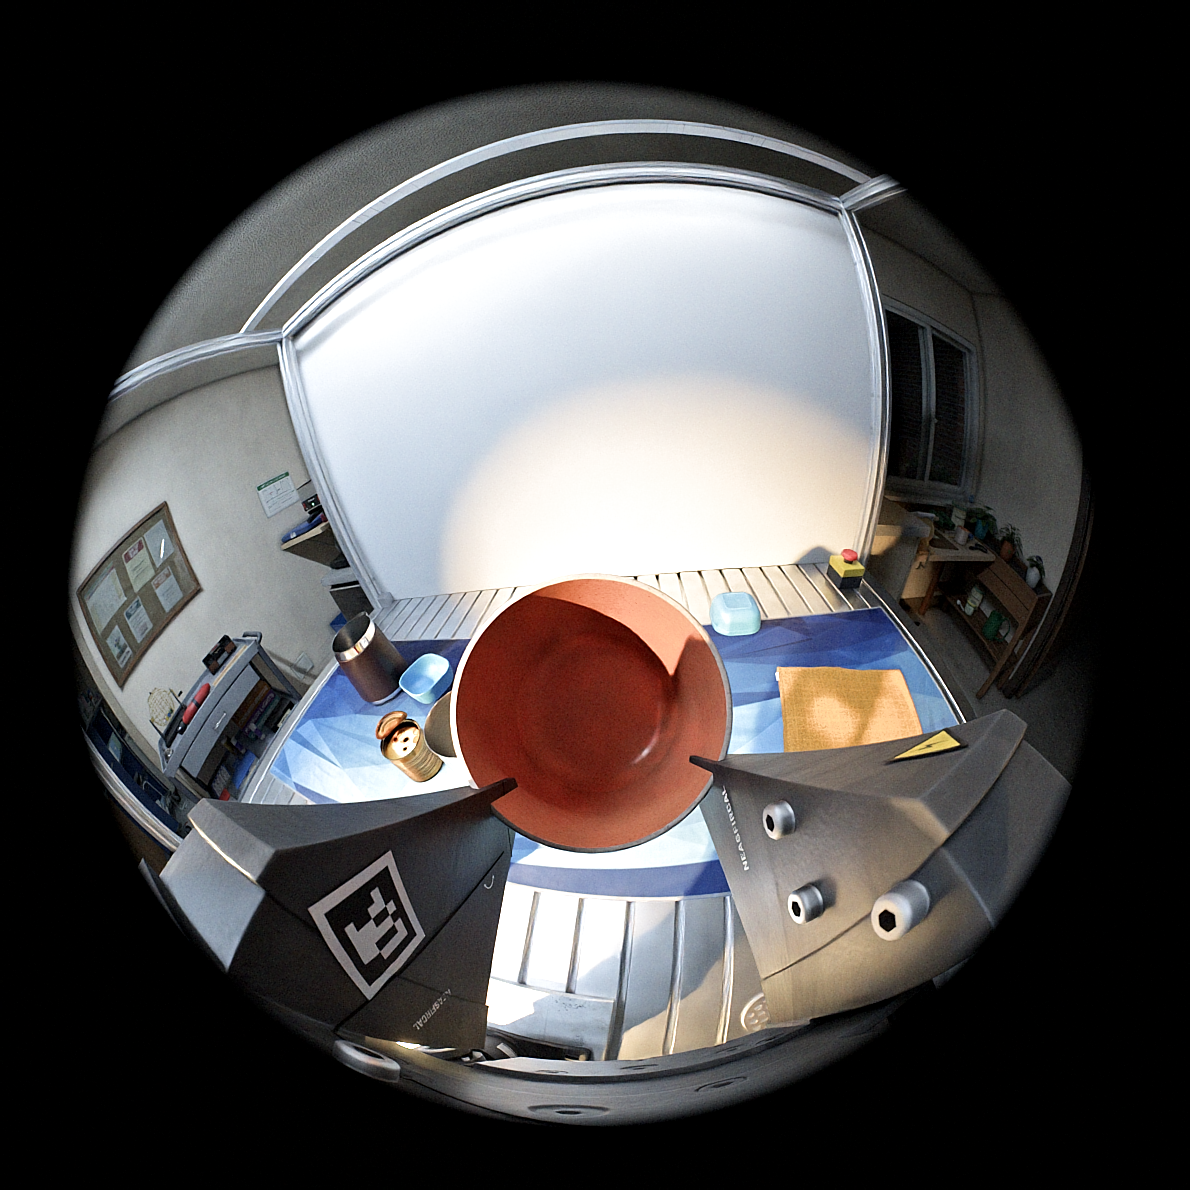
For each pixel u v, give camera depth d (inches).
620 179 8.22
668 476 24.46
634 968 6.79
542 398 21.62
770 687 17.23
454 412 22.55
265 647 48.11
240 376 28.64
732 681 18.34
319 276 19.23
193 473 24.77
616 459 24.15
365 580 32.99
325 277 20.61
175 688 21.69
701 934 7.56
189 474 23.70
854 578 22.13
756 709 16.27
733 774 2.23
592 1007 5.08
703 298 15.17
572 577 3.60
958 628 46.26
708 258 12.79
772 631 20.99
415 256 12.93
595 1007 5.07
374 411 22.27
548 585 3.59
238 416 32.90
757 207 7.99
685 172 6.44
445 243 12.51
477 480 26.29
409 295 15.51
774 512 24.78
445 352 19.24
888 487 43.63
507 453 24.62
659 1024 4.10
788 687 16.29
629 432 22.68
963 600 41.36
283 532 53.74
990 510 29.85
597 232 12.44
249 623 44.07
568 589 3.85
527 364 19.95
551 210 11.01
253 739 34.47
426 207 15.84
